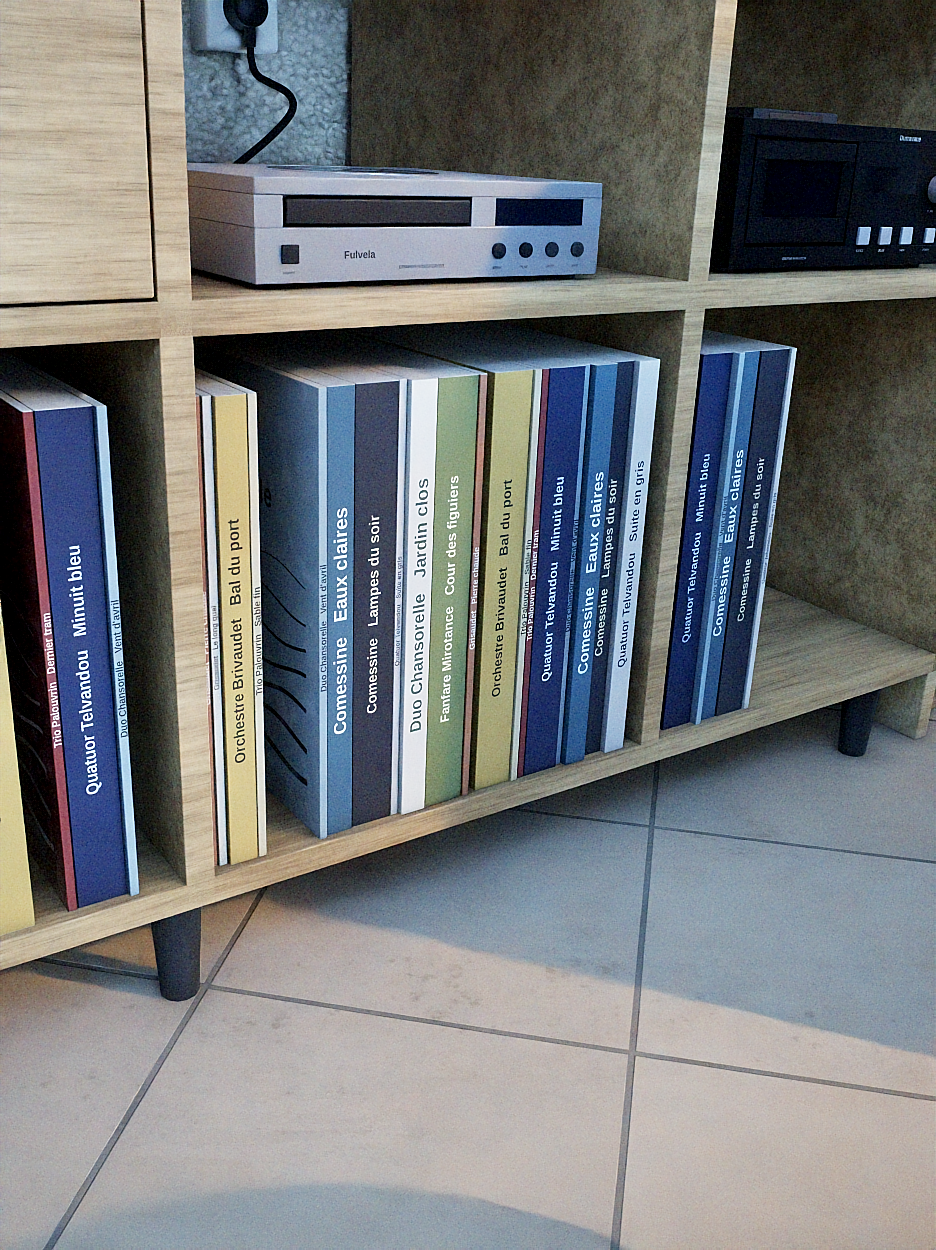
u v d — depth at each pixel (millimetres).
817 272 989
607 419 882
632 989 908
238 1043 837
